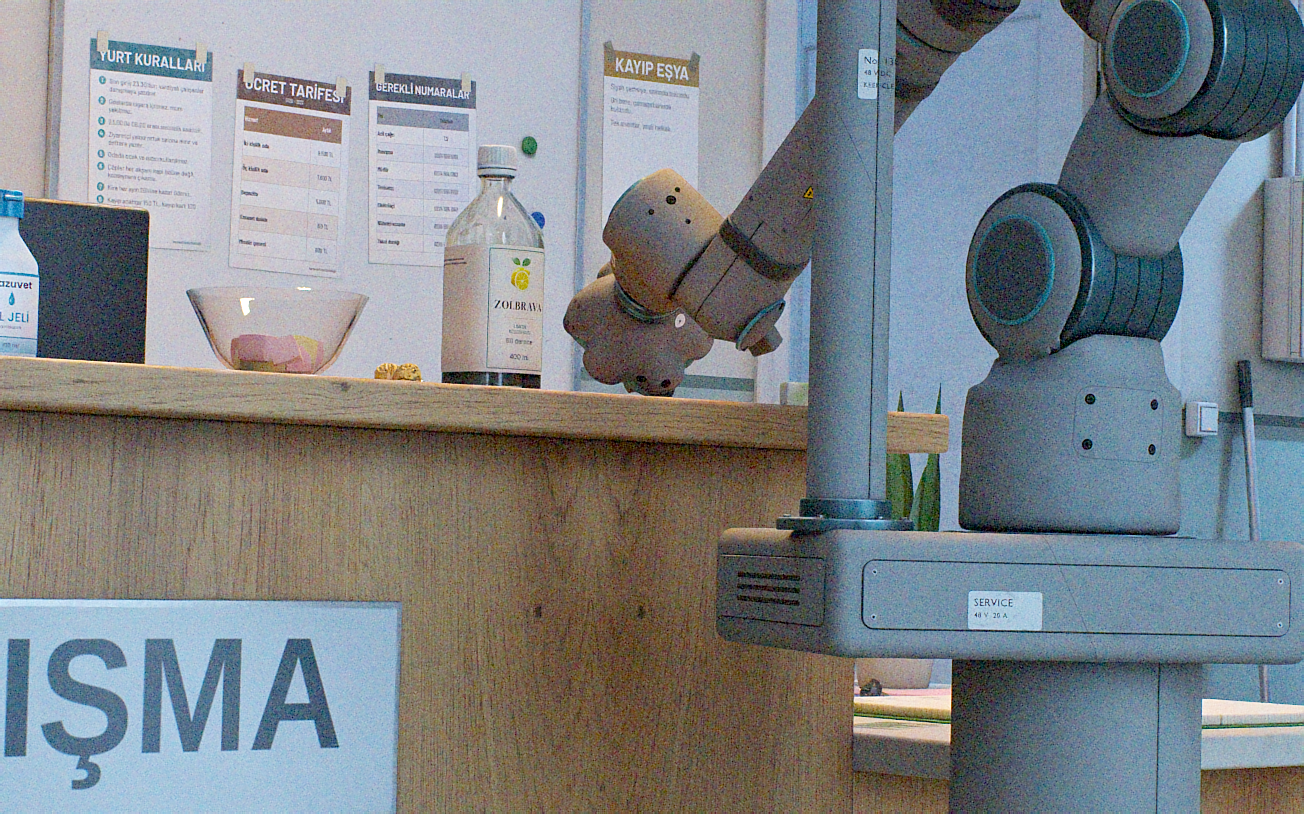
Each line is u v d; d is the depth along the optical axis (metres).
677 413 2.343
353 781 2.244
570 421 2.278
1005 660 2.142
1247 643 2.093
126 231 2.469
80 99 4.703
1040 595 2.057
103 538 2.122
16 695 2.074
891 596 2.032
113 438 2.128
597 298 2.633
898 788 2.596
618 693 2.407
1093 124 2.177
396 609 2.270
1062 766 2.121
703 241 2.489
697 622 2.459
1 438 2.075
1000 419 2.181
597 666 2.394
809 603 2.069
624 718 2.410
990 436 2.187
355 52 5.022
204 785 2.165
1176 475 2.202
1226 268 6.397
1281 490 6.499
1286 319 6.416
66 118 4.687
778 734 2.512
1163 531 2.183
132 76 4.759
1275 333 6.435
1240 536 6.413
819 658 2.541
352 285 5.012
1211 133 2.141
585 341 2.688
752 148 5.576
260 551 2.202
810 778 2.533
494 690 2.331
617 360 2.629
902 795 2.599
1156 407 2.176
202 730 2.165
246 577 2.195
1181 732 2.147
